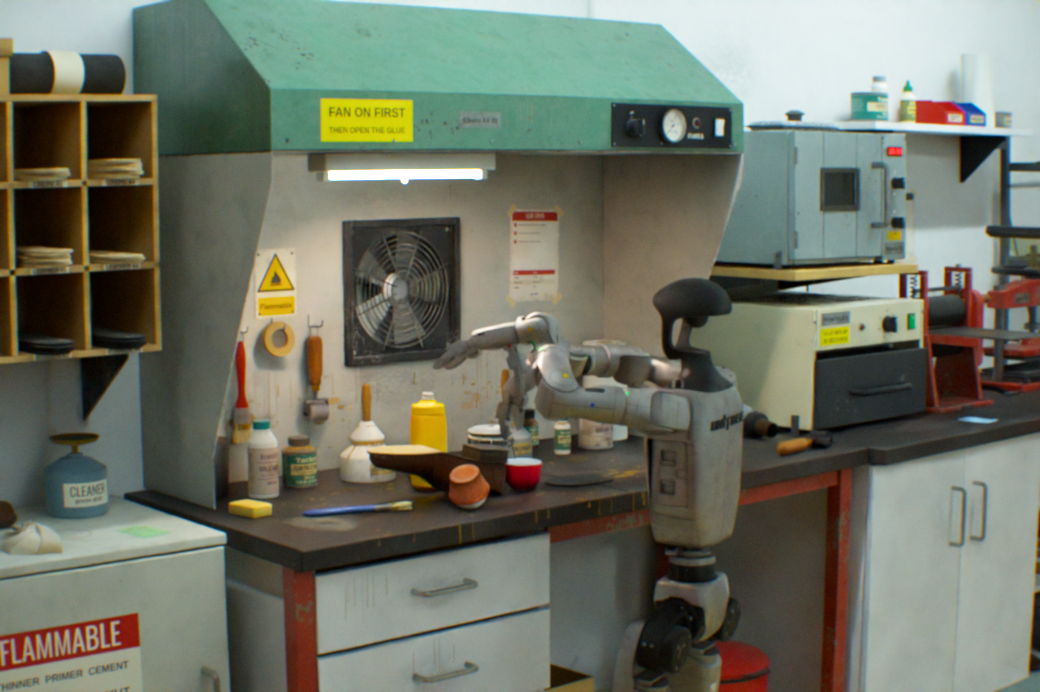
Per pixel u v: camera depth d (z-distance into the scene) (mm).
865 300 4117
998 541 4107
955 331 4255
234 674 3057
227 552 3035
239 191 2920
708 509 2976
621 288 3919
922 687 3945
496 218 3738
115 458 3250
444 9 3346
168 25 3079
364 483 3343
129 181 2903
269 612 2937
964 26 4982
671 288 3002
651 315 3849
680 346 3073
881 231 4102
